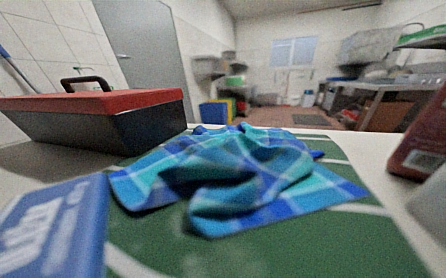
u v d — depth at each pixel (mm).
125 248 136
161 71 1644
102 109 232
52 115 294
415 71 2030
